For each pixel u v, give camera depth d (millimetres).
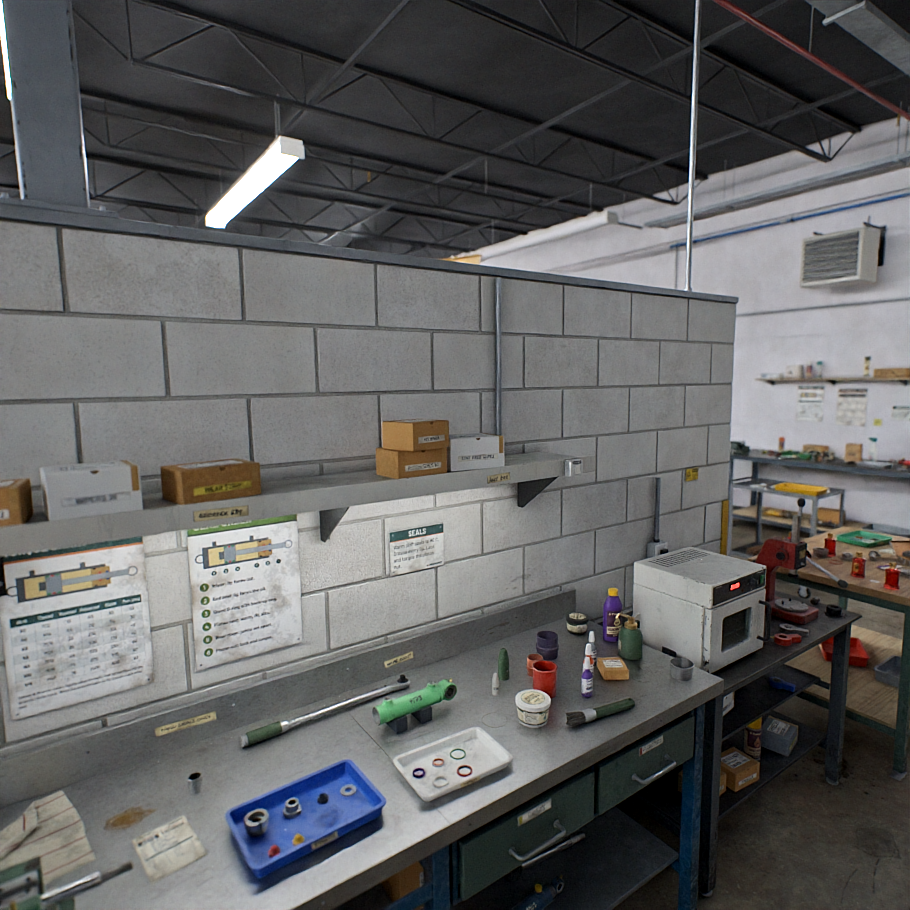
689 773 1926
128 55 4761
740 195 7505
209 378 1562
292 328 1676
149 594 1528
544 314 2217
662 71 5117
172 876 1158
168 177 7617
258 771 1463
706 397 2869
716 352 2883
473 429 2077
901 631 4249
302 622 1778
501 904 1824
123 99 5537
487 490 2140
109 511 1265
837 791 2628
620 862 1976
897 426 6382
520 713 1645
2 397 1318
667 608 2154
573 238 9870
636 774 1708
